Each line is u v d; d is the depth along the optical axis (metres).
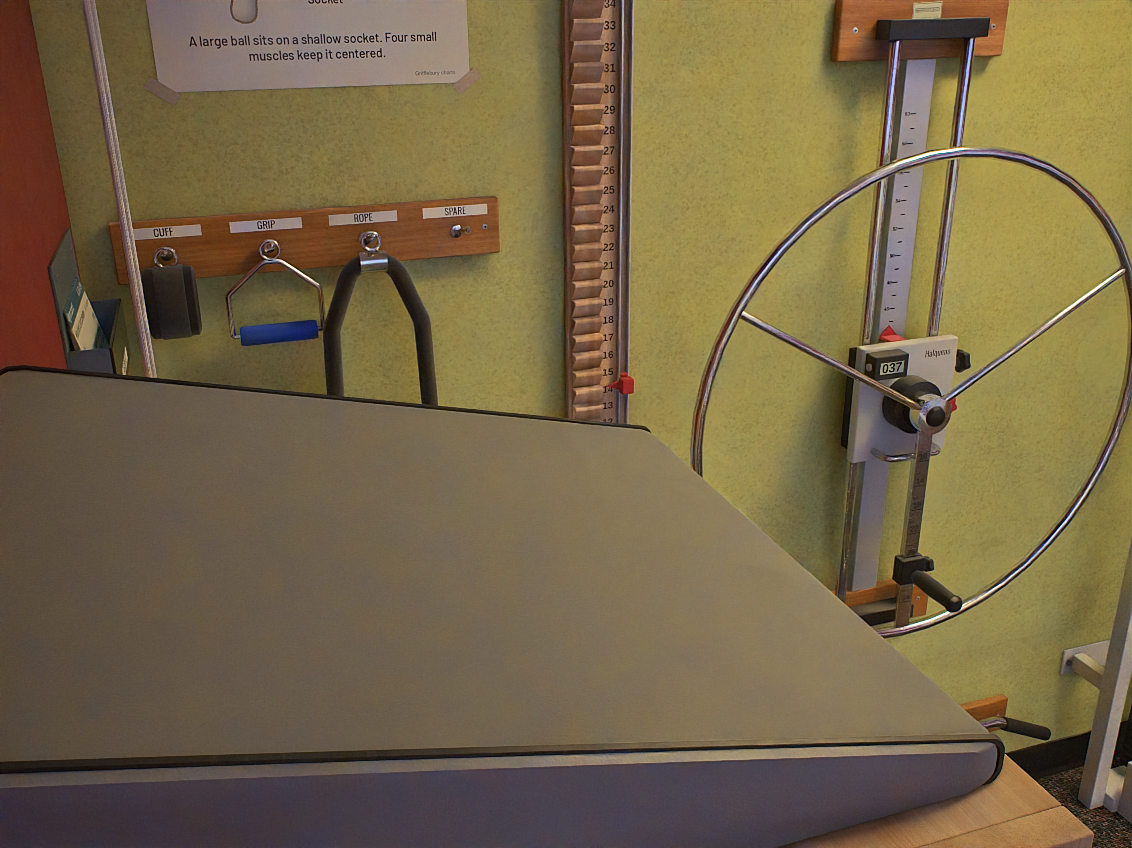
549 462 0.686
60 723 0.344
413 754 0.365
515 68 1.625
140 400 0.637
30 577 0.423
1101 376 2.248
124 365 1.403
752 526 0.653
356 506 0.556
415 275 1.686
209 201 1.548
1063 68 1.949
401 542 0.526
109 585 0.430
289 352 1.663
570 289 1.765
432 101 1.602
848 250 1.935
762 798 0.422
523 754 0.380
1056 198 2.047
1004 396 2.179
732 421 1.982
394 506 0.566
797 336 1.963
